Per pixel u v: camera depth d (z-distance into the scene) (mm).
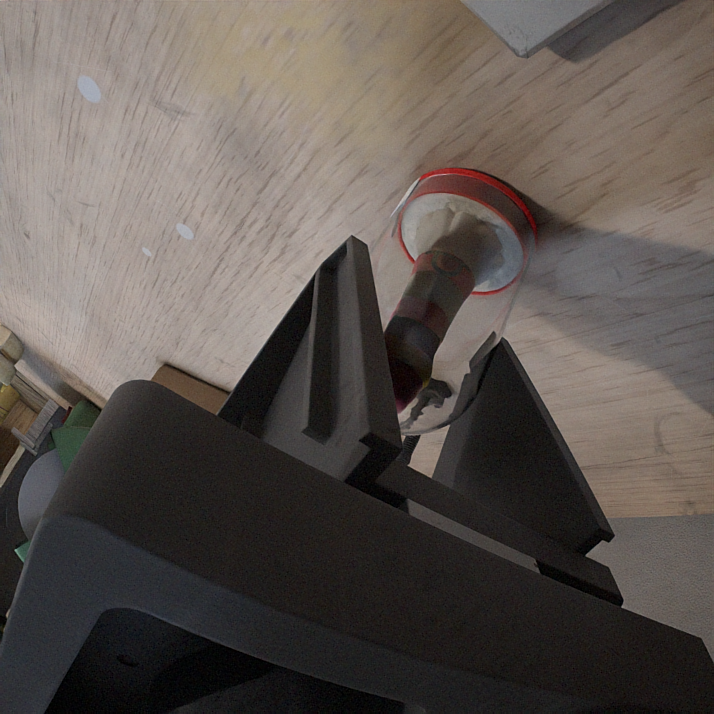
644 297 147
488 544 68
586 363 183
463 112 129
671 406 177
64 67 175
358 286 102
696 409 172
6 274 431
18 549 517
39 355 635
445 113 131
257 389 119
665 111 101
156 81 164
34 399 1301
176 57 152
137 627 59
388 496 66
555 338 181
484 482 115
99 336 426
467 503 74
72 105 193
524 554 72
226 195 201
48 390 832
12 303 501
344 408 77
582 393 197
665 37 87
